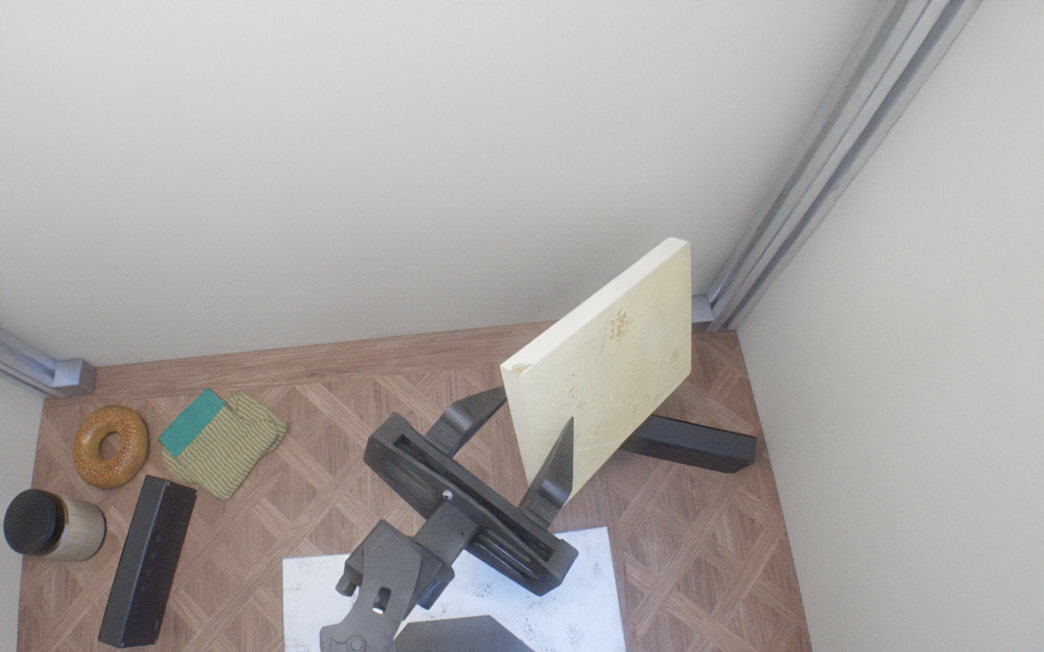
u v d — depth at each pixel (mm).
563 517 648
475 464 672
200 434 672
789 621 598
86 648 571
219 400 691
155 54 321
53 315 580
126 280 541
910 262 405
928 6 301
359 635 285
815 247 536
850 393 500
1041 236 285
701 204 547
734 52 380
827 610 553
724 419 696
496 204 513
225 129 388
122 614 524
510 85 390
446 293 651
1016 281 307
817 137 447
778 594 611
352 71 361
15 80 312
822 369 545
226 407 686
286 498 652
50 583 598
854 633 503
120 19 294
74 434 676
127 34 304
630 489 662
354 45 343
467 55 362
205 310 617
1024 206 295
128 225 465
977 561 348
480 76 379
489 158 456
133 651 573
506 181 485
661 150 470
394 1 319
